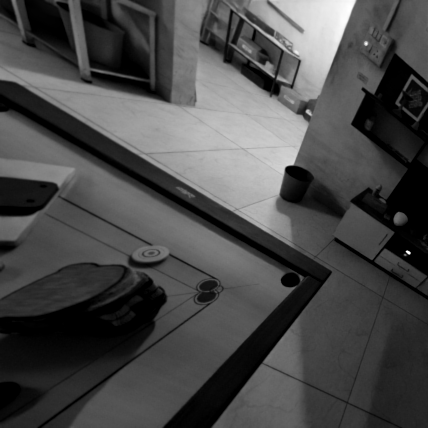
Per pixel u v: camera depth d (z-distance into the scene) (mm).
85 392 221
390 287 1505
